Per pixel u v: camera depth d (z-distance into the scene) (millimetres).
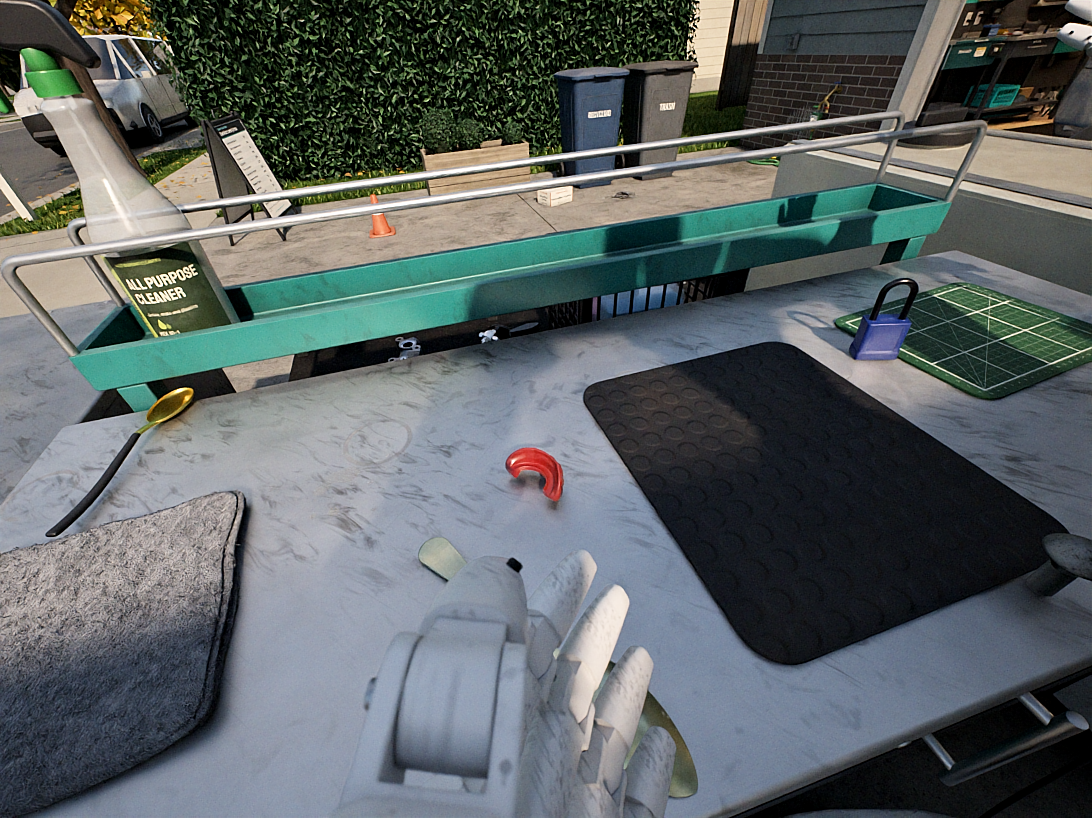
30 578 322
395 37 4875
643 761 133
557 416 446
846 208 732
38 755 237
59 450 456
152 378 486
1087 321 513
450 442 427
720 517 337
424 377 514
